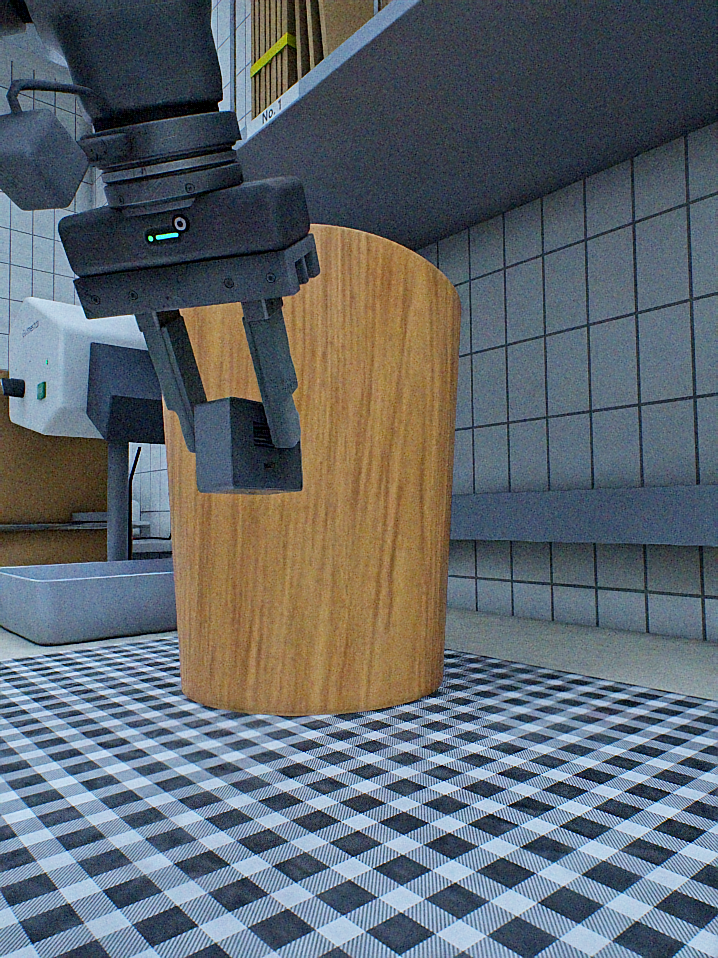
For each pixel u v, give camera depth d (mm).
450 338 512
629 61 616
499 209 907
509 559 897
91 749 391
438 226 958
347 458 451
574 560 824
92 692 518
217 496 462
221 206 295
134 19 266
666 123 714
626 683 526
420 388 479
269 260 303
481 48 595
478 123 708
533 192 861
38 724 440
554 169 804
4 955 209
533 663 604
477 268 953
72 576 965
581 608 815
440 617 513
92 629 736
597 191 815
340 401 449
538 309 874
